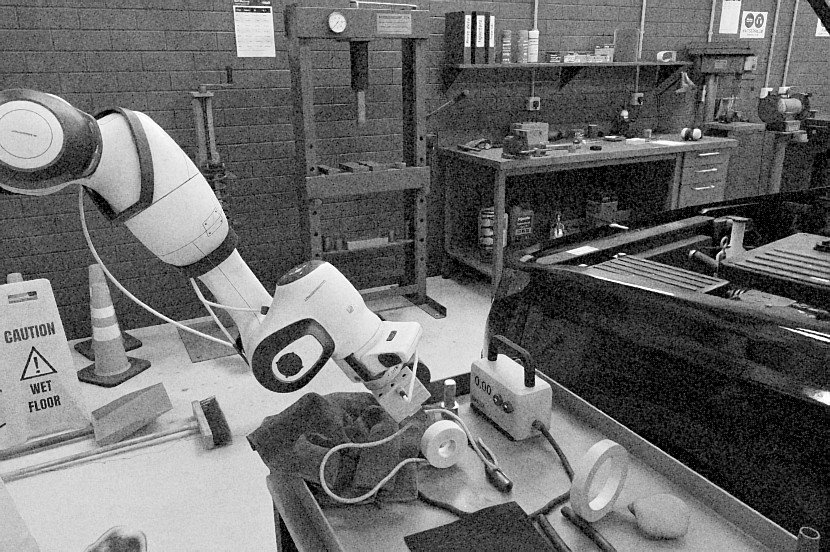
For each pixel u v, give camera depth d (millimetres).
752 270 1888
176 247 788
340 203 4101
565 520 887
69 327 3556
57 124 667
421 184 3785
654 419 1302
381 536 860
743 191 5905
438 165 4356
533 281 1595
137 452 2551
